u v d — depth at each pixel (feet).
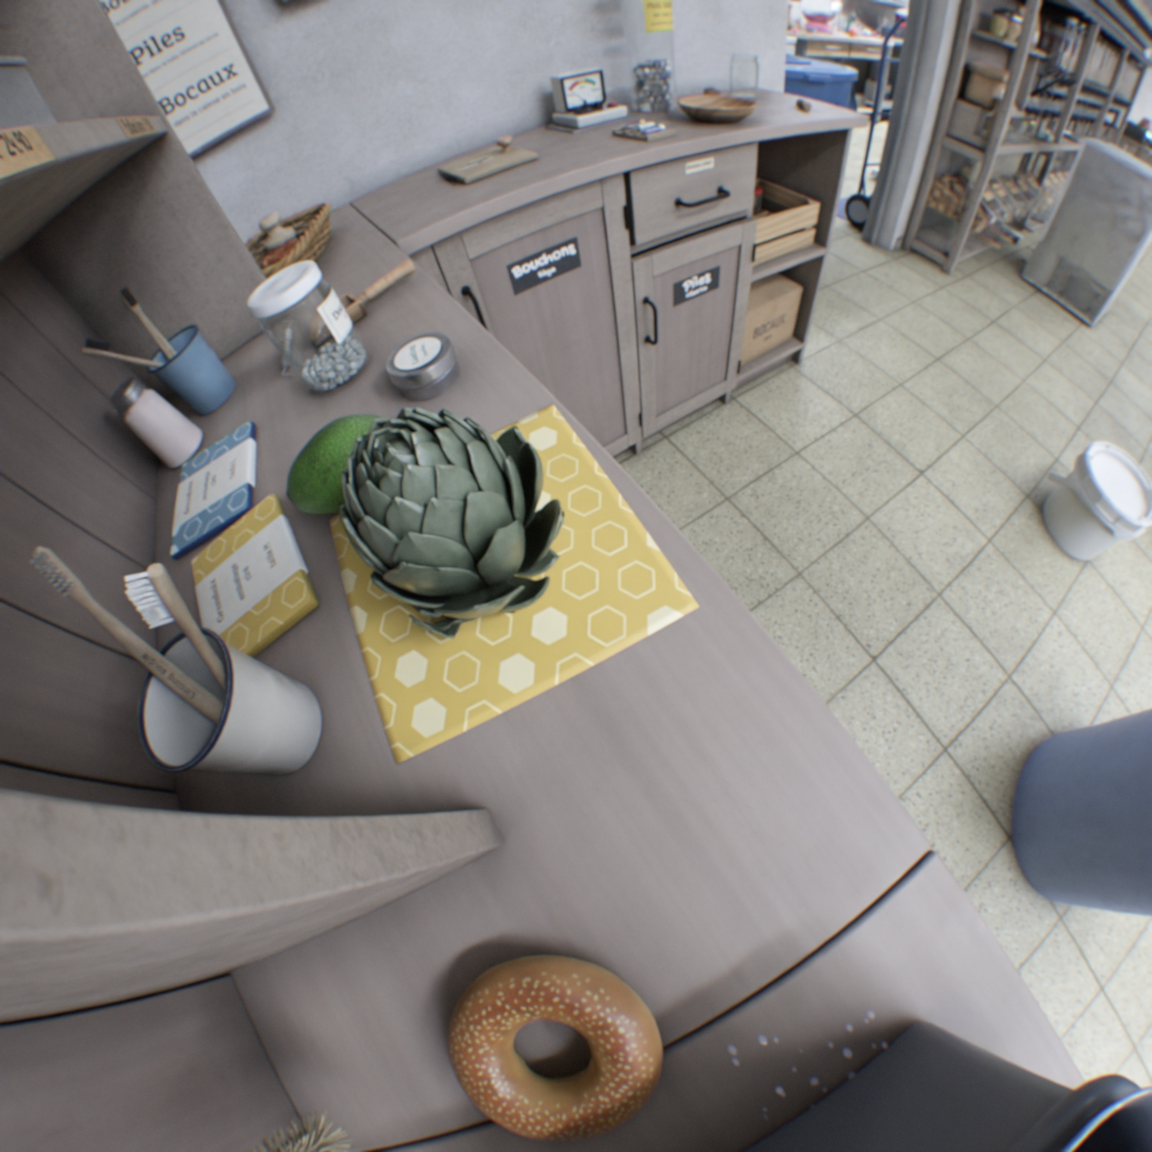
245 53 1.405
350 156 2.303
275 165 2.089
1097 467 2.923
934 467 4.082
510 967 0.565
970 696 3.083
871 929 0.562
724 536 4.121
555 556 0.929
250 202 2.179
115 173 0.908
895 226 5.591
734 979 0.571
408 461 0.619
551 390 3.366
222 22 1.192
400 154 2.461
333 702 0.898
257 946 0.398
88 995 0.245
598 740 0.792
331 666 0.936
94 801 0.608
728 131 2.184
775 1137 0.396
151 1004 0.441
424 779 0.802
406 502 0.617
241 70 1.471
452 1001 0.609
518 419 1.169
